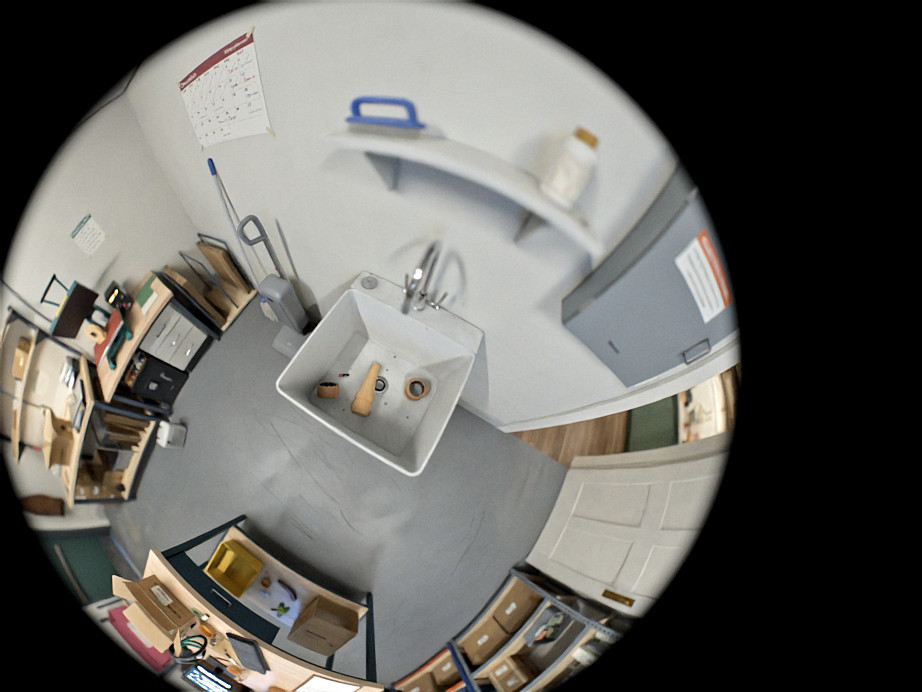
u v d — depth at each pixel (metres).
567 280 0.380
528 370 0.763
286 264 1.166
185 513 1.146
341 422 0.940
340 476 1.339
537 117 0.130
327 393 0.888
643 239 0.123
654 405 0.925
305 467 1.357
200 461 1.327
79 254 0.439
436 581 1.022
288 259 1.103
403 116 0.269
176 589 0.318
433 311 0.781
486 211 0.390
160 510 1.112
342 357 1.049
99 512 0.825
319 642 0.540
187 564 0.473
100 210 0.437
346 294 0.817
